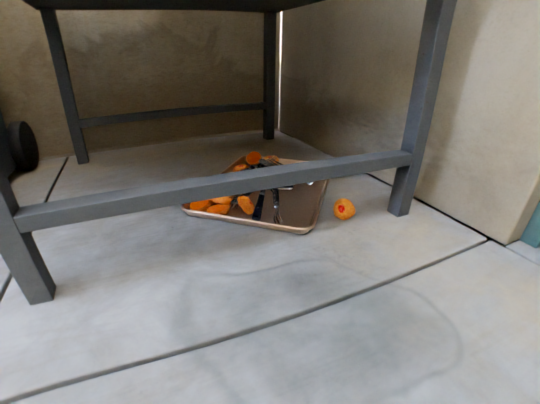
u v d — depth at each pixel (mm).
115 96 1187
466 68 618
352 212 707
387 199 835
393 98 837
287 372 372
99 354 387
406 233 674
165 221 723
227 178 515
